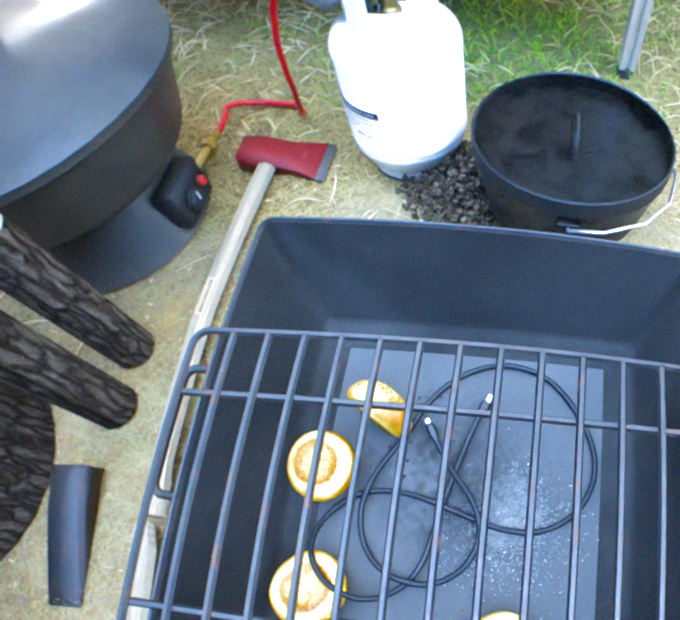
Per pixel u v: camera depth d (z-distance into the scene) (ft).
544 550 1.545
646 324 1.674
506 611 1.413
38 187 1.349
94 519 1.799
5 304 2.045
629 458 1.655
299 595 1.316
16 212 1.402
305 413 1.586
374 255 1.459
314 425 1.586
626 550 1.571
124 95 1.432
